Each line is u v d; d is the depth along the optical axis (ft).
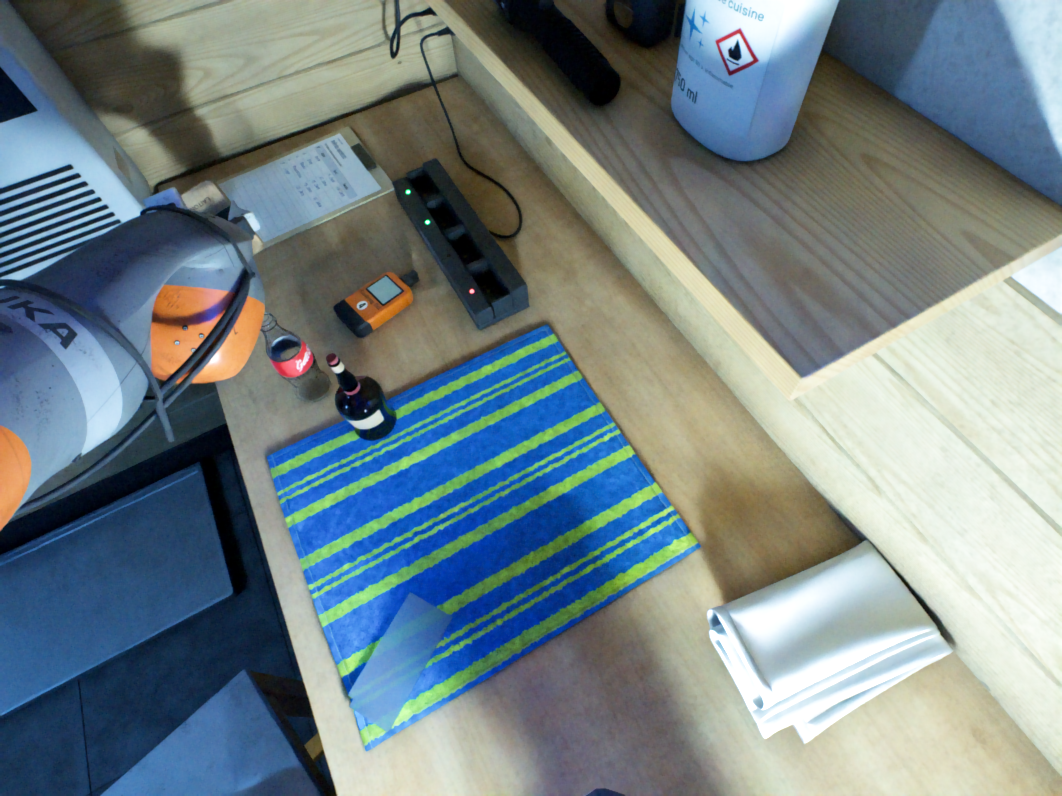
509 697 2.124
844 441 2.148
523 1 1.537
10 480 1.155
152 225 1.733
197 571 5.385
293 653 4.989
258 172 3.709
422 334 2.994
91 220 3.197
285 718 2.765
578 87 1.450
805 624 2.036
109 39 3.103
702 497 2.469
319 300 3.150
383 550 2.414
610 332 2.935
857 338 1.060
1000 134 1.243
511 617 2.252
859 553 2.223
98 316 1.471
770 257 1.170
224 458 5.986
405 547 2.416
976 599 1.904
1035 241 1.153
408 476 2.578
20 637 5.169
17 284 1.403
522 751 2.036
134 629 5.150
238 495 5.767
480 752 2.041
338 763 2.048
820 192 1.256
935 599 2.086
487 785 1.991
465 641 2.217
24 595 5.359
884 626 2.045
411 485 2.556
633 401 2.725
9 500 1.161
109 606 5.265
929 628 2.069
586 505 2.465
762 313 1.100
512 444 2.631
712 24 1.147
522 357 2.870
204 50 3.348
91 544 5.576
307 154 3.775
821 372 1.043
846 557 2.206
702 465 2.543
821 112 1.394
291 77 3.681
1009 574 1.736
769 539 2.363
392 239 3.356
